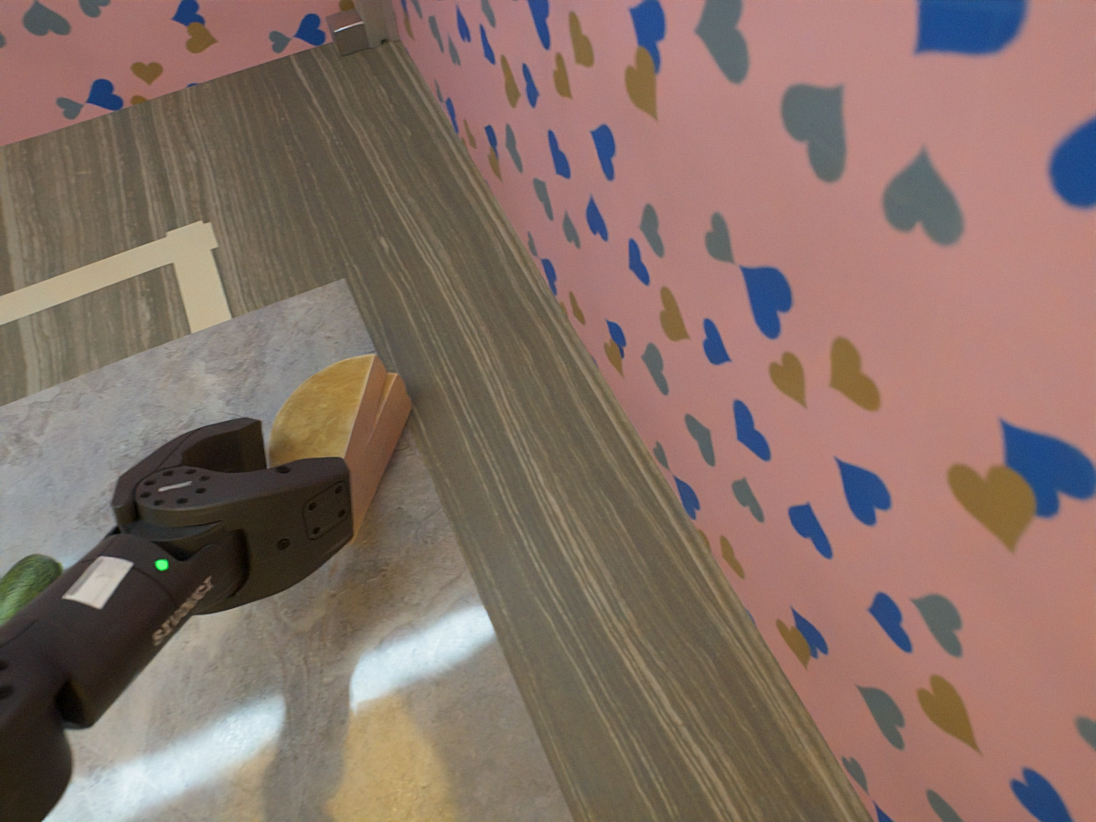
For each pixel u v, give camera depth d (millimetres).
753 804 481
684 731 505
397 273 719
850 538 358
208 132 832
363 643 540
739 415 419
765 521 446
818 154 268
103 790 495
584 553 570
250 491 413
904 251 246
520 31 503
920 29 204
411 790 491
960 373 245
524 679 525
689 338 441
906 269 249
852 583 374
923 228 234
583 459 611
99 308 708
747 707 511
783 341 342
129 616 352
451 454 617
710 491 514
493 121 658
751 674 522
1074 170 179
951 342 243
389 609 552
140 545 379
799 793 483
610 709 513
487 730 508
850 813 476
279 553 439
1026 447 230
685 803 483
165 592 373
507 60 554
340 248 737
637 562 565
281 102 854
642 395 569
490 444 620
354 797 489
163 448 443
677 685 520
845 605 392
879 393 290
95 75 816
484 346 672
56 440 634
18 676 298
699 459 508
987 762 321
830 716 474
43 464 622
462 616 547
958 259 226
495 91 615
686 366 463
